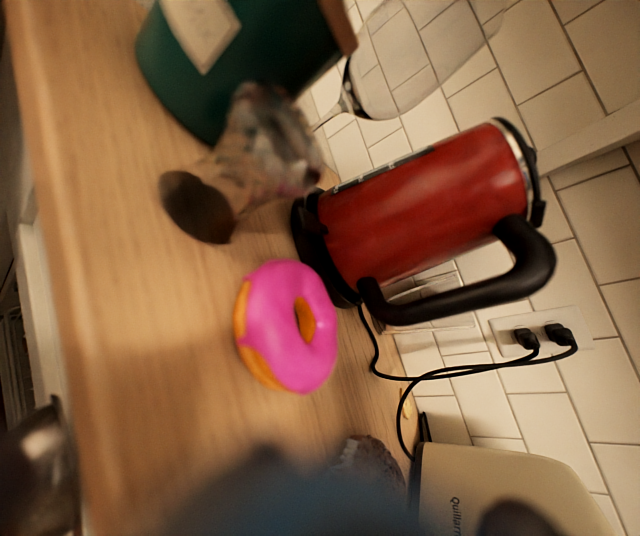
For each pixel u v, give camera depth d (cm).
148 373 9.9
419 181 19.7
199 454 10.6
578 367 32.6
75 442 16.8
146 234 11.7
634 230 29.3
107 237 10.2
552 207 33.0
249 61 12.9
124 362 9.4
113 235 10.4
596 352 31.6
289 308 14.2
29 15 10.4
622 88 29.1
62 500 13.5
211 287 13.9
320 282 18.4
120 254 10.4
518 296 15.8
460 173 18.3
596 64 30.1
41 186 10.4
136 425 9.1
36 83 10.0
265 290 13.4
